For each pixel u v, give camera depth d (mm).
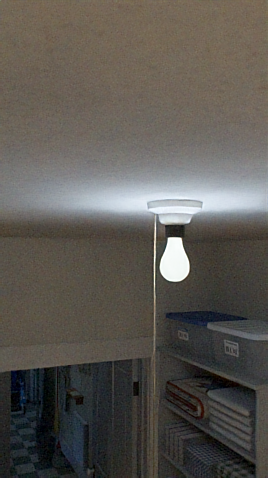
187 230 1654
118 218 1198
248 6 197
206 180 624
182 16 206
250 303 2374
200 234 1899
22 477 5078
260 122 362
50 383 6486
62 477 5084
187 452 2235
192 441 2307
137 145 437
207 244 2703
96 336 2388
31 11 202
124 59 250
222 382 2474
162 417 2502
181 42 230
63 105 325
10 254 2207
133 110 335
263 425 1739
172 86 288
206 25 213
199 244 2678
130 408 2639
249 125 370
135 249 2497
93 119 357
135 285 2493
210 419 2060
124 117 352
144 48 237
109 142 426
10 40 229
